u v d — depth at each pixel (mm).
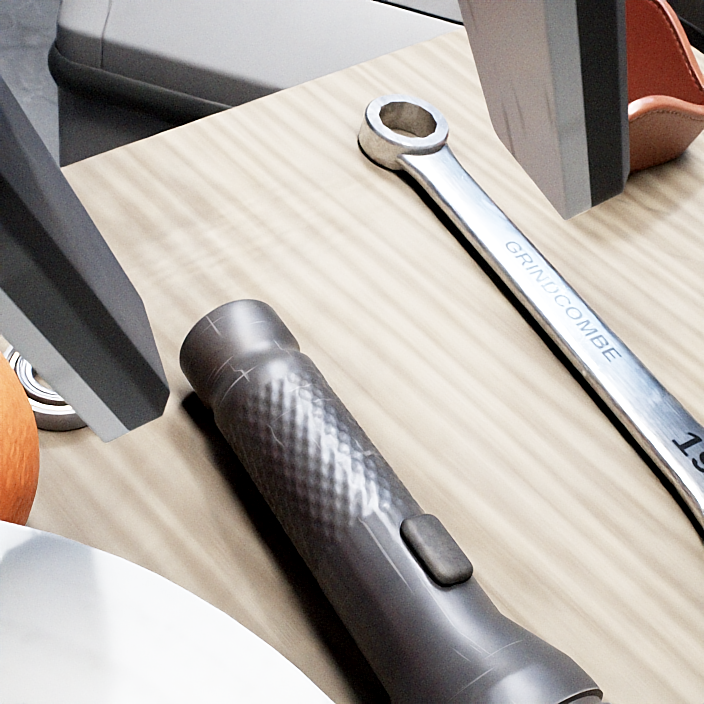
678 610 268
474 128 396
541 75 102
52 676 118
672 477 291
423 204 359
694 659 259
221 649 125
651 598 269
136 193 334
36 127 1685
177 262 317
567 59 98
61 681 118
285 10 744
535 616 259
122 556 248
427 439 290
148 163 345
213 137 361
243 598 246
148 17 746
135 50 750
